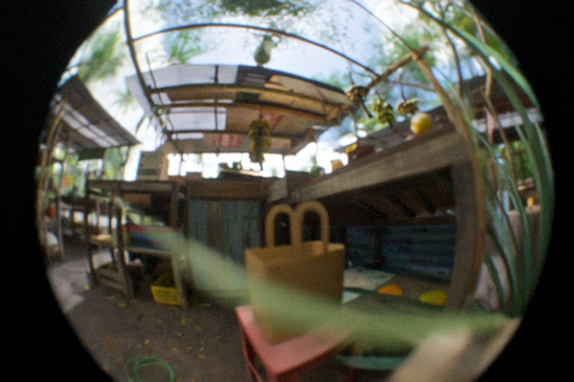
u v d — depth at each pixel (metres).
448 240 0.678
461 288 0.136
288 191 0.912
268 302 0.068
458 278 0.151
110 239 0.669
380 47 6.261
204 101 1.443
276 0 2.156
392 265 1.127
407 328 0.052
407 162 0.296
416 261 0.910
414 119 0.282
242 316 0.353
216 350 0.460
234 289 0.068
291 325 0.273
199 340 0.498
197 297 0.994
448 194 0.559
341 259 0.373
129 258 1.125
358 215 1.340
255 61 0.627
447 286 0.381
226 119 1.878
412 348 0.340
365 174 0.423
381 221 1.170
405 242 1.037
